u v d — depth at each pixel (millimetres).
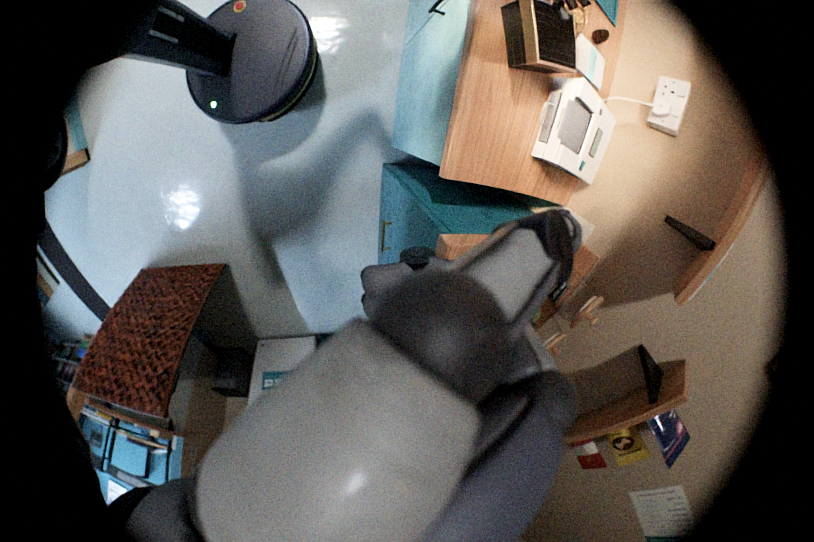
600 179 370
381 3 327
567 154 278
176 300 617
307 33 277
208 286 772
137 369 288
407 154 940
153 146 330
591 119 225
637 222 289
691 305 153
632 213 298
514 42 153
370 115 741
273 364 1443
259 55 270
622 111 218
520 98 253
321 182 909
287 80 378
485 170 364
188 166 521
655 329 249
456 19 187
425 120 436
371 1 311
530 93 245
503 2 102
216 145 542
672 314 204
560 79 200
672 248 201
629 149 250
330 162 852
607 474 249
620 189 316
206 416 993
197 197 648
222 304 1187
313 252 1194
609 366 378
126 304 412
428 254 70
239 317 1345
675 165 142
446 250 310
